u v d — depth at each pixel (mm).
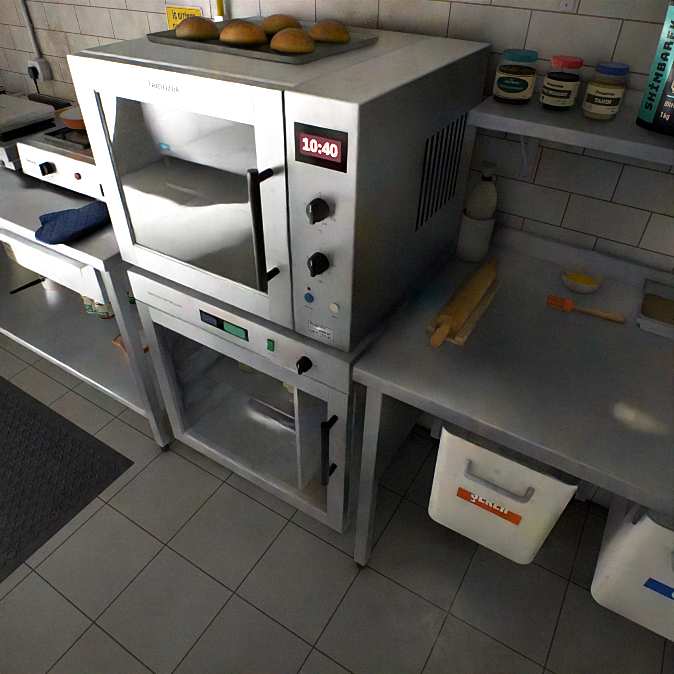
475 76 1226
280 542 1742
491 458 1086
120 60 1054
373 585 1633
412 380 1072
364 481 1365
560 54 1184
